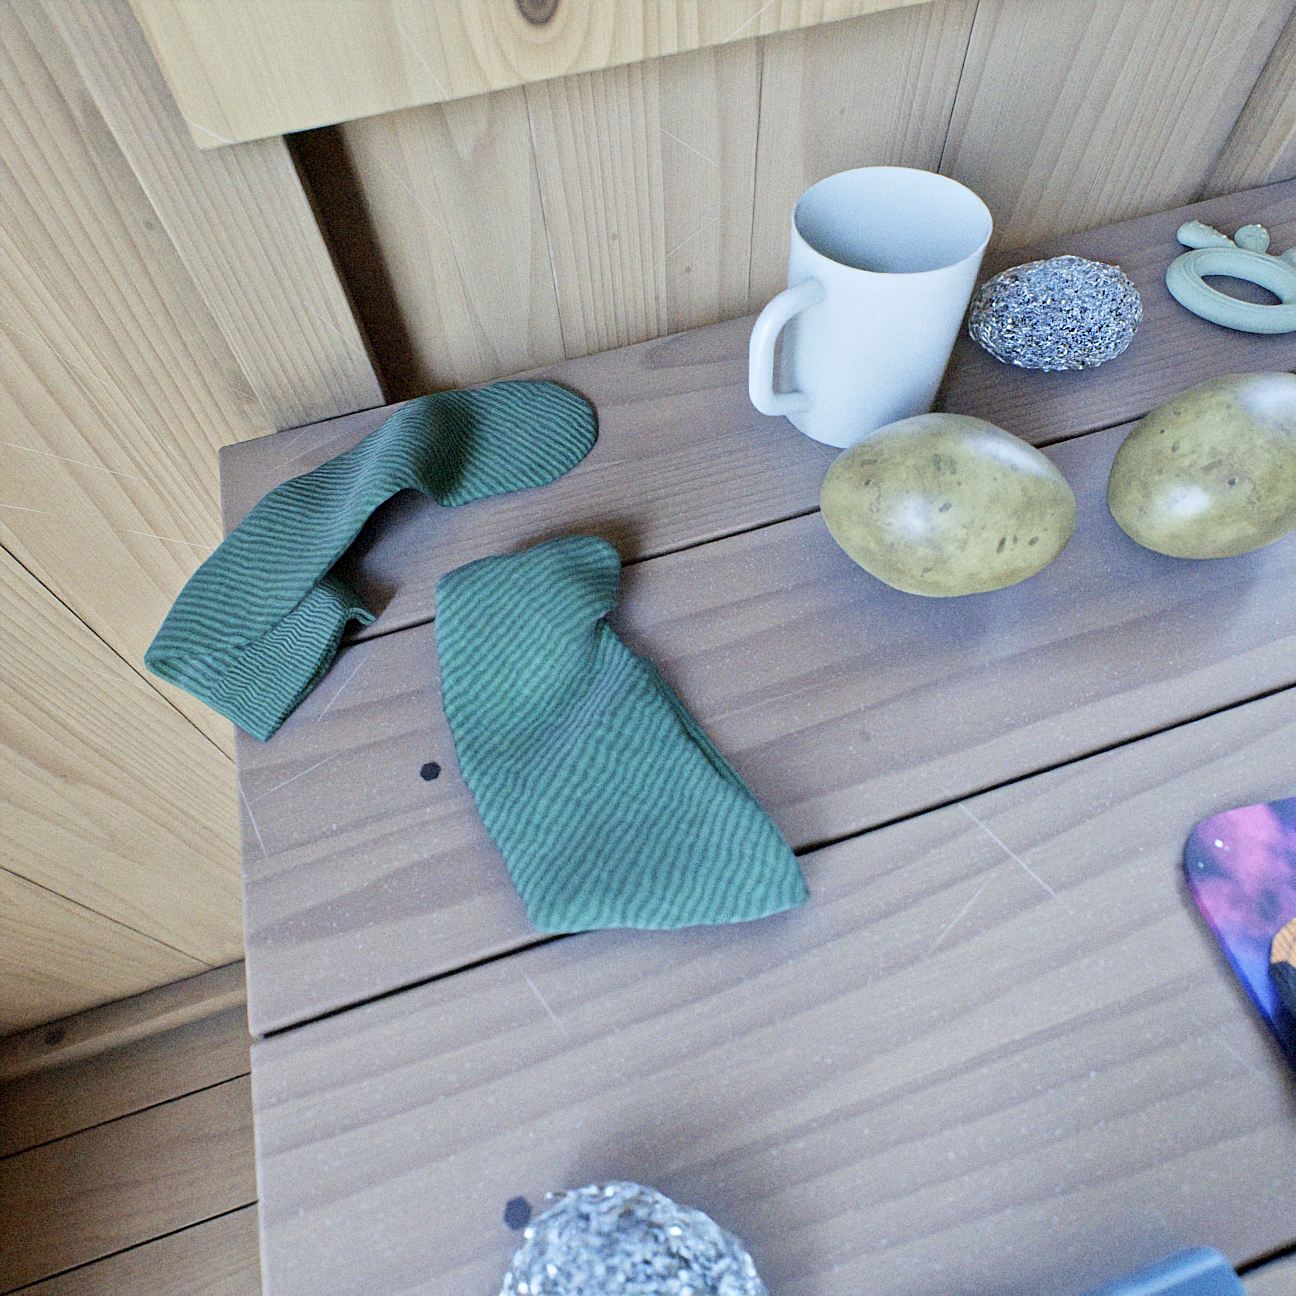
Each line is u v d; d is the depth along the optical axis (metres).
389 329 0.460
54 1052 1.046
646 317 0.503
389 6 0.299
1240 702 0.328
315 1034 0.275
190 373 0.443
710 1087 0.260
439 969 0.285
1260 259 0.453
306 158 0.381
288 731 0.338
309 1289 0.238
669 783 0.308
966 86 0.450
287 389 0.424
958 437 0.309
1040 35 0.440
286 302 0.389
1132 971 0.272
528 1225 0.243
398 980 0.283
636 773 0.310
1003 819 0.303
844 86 0.431
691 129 0.423
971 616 0.351
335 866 0.306
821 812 0.308
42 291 0.391
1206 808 0.301
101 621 0.562
